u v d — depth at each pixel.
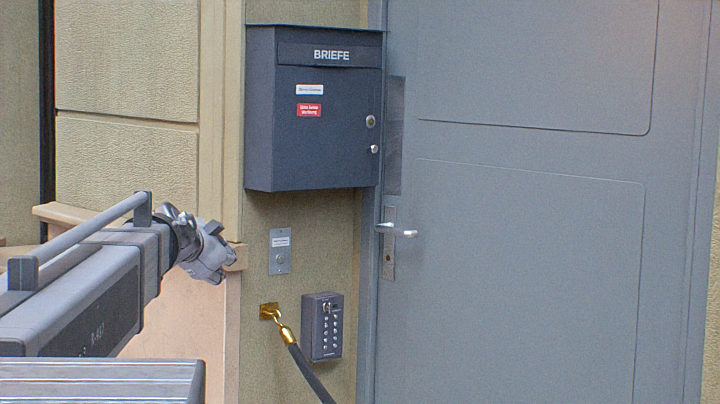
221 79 2.736
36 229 3.940
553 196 2.503
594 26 2.394
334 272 2.965
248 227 2.750
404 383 2.914
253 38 2.654
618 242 2.380
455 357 2.765
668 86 2.270
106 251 1.091
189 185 2.864
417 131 2.820
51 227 3.407
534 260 2.556
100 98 3.185
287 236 2.831
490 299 2.665
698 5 2.210
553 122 2.491
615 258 2.388
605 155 2.394
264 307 2.810
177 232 1.443
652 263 2.323
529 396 2.593
